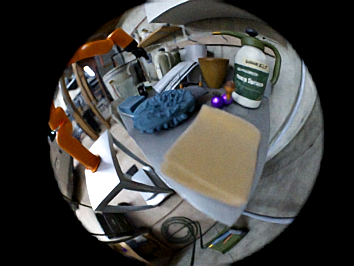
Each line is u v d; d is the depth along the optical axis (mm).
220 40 232
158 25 201
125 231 283
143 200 787
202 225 541
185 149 164
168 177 154
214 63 251
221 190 107
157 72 527
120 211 268
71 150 115
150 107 214
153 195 658
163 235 452
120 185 231
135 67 990
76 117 459
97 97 3173
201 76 402
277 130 348
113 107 821
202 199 119
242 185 104
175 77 337
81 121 562
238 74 196
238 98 253
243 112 241
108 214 350
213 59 236
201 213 648
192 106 239
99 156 301
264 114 223
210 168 134
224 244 129
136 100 302
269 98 296
